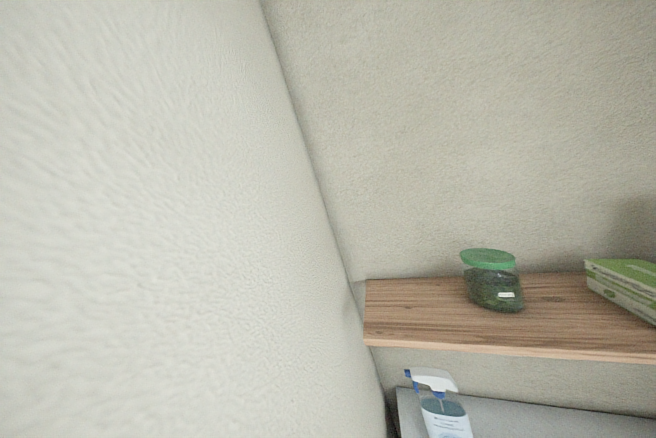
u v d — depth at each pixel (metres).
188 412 0.099
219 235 0.147
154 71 0.132
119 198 0.095
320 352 0.251
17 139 0.071
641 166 0.312
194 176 0.140
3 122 0.069
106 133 0.097
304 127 0.445
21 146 0.072
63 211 0.077
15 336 0.061
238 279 0.153
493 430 0.409
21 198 0.069
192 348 0.109
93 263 0.081
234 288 0.147
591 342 0.226
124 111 0.108
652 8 0.274
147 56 0.130
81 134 0.088
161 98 0.131
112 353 0.080
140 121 0.114
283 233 0.241
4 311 0.061
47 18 0.088
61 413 0.065
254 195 0.204
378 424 0.412
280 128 0.325
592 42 0.296
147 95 0.122
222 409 0.115
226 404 0.118
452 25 0.336
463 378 0.477
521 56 0.321
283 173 0.289
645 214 0.323
